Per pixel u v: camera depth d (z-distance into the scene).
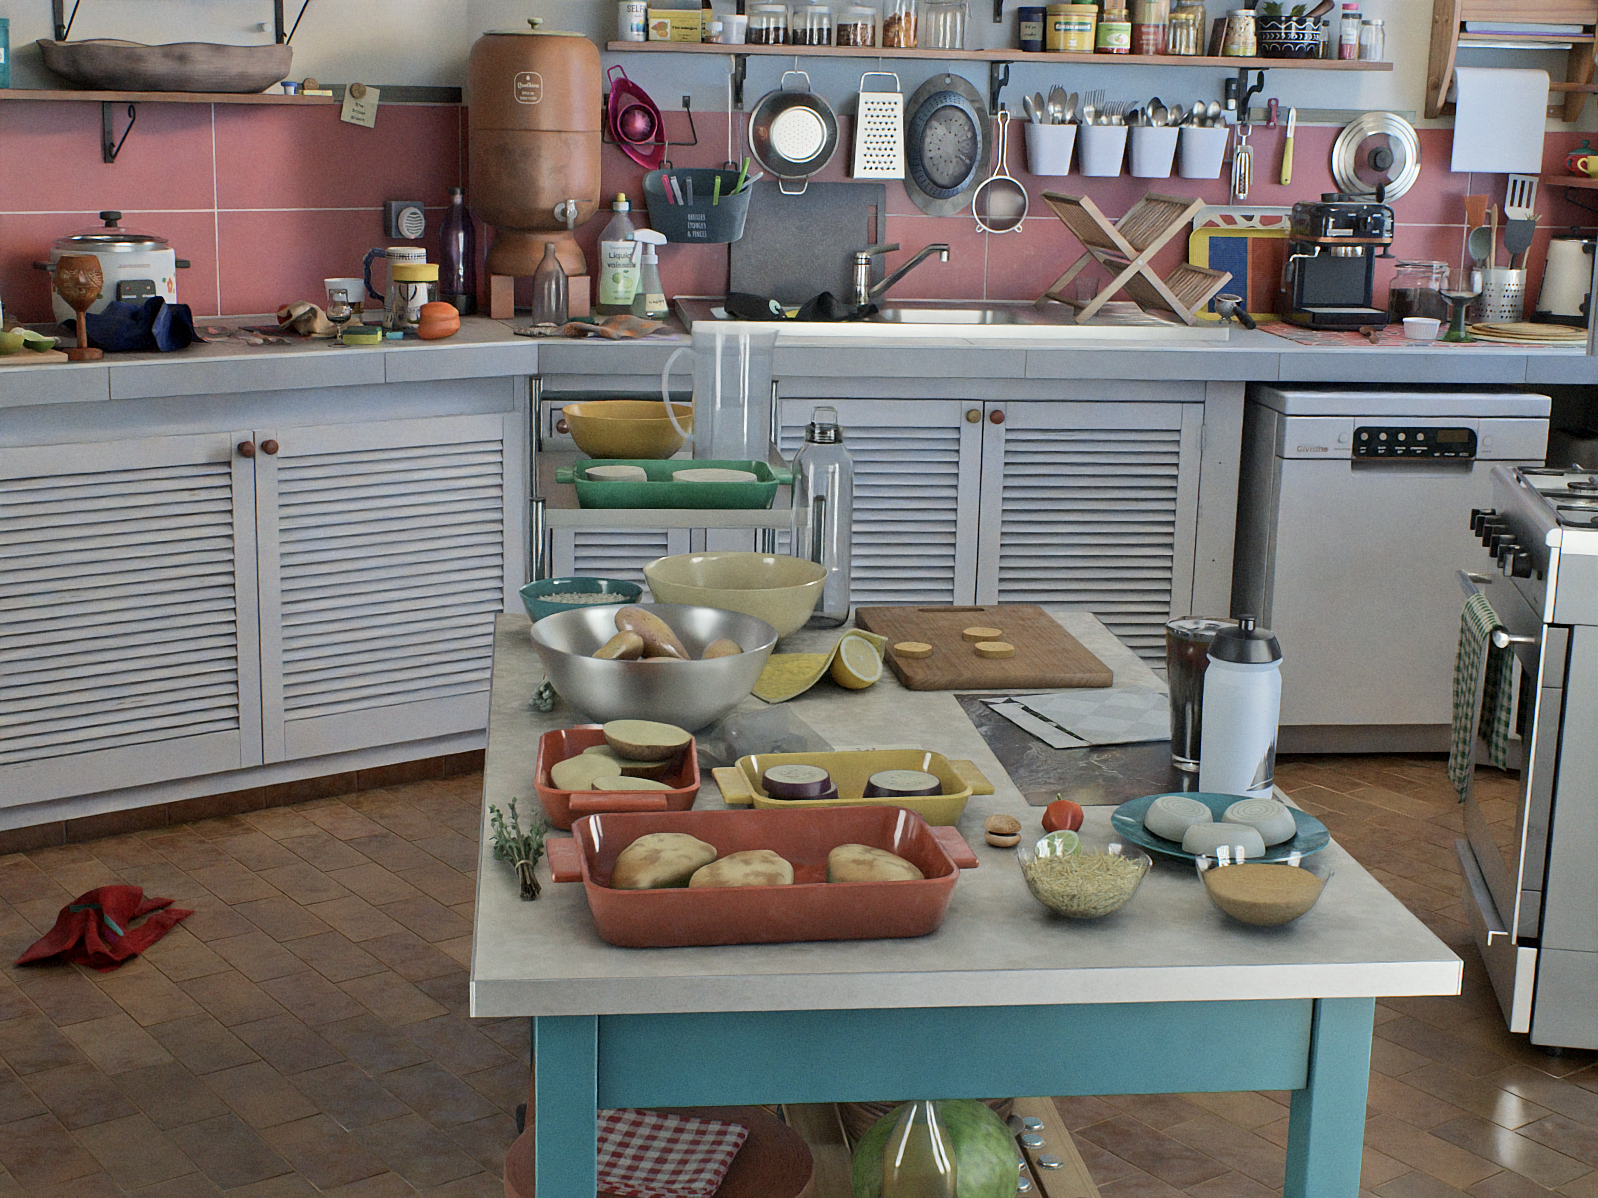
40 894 4.078
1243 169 5.421
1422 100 5.469
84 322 4.166
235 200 4.915
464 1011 3.609
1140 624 5.021
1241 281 5.455
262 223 4.962
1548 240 5.572
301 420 4.467
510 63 4.890
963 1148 2.388
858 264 5.282
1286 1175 1.953
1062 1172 2.633
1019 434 4.887
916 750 2.213
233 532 4.404
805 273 5.348
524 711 2.482
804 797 2.106
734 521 3.014
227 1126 3.193
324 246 5.060
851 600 4.923
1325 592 4.939
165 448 4.287
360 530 4.569
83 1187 3.008
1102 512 4.951
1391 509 4.914
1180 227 5.002
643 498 3.023
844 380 4.817
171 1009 3.589
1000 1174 2.403
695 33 5.070
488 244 5.282
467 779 4.814
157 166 4.798
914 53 5.109
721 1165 2.123
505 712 2.476
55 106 4.646
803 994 1.765
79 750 4.301
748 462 3.209
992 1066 1.860
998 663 2.670
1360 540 4.922
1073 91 5.368
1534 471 3.779
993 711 2.525
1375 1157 3.184
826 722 2.468
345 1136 3.172
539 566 2.987
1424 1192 3.085
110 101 4.666
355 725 4.644
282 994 3.658
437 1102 3.284
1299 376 4.861
